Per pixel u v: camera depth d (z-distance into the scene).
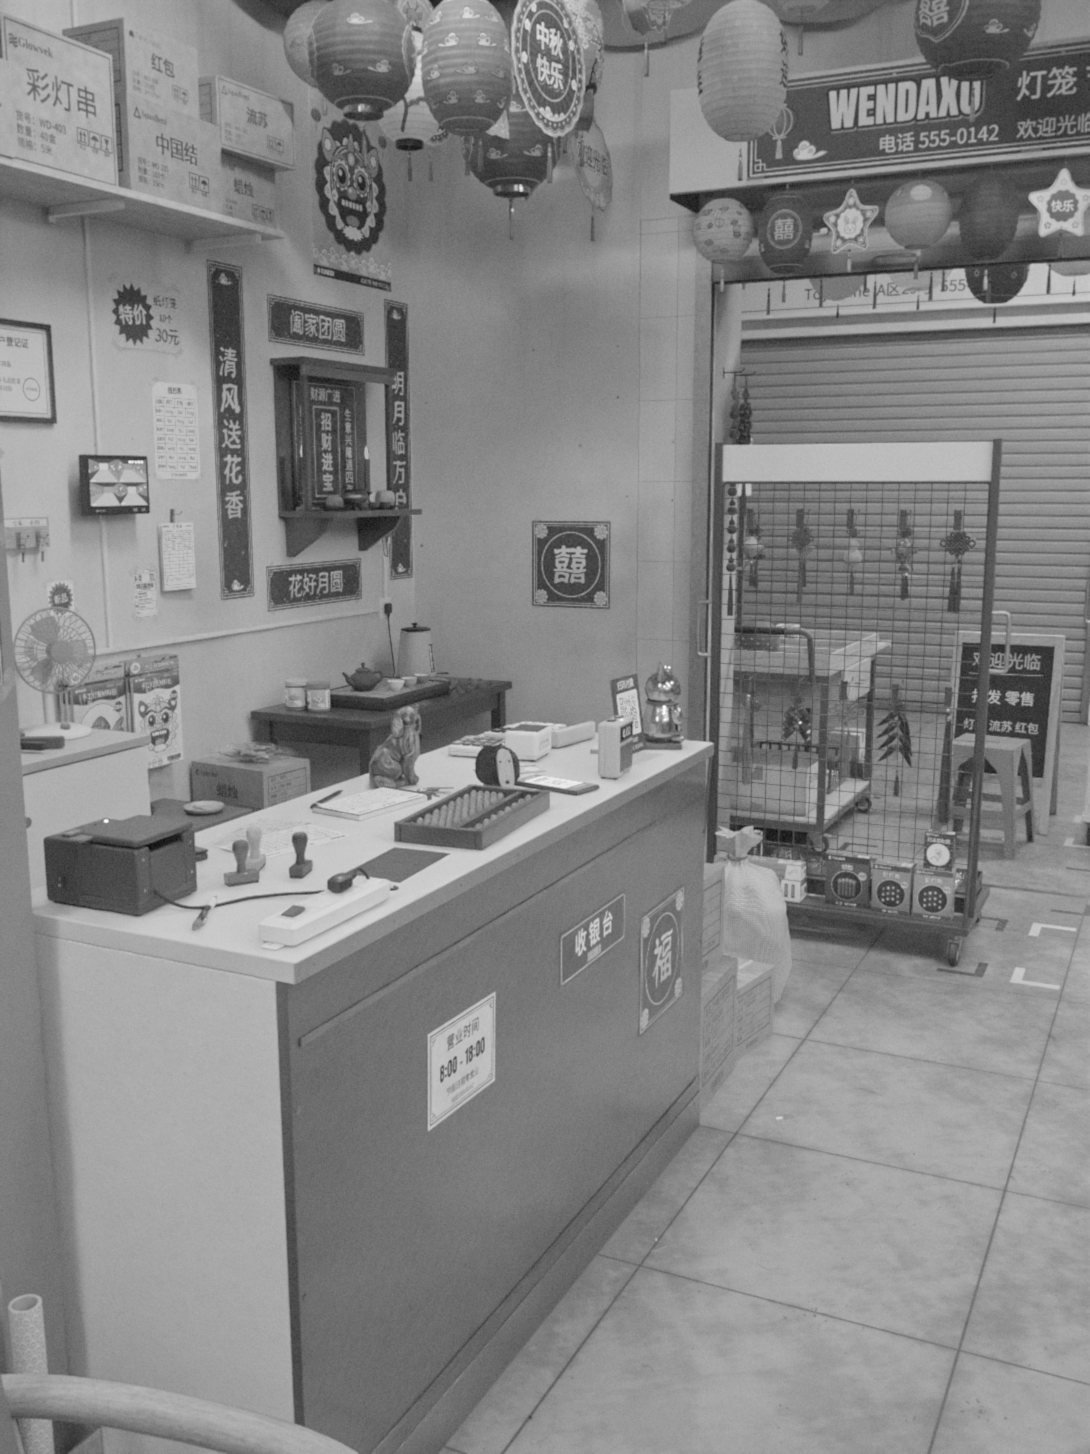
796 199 4.348
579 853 2.403
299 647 4.923
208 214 3.848
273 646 4.783
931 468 4.112
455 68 3.392
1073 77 3.970
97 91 3.477
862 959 4.263
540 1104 2.335
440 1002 1.983
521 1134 2.274
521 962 2.222
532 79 3.334
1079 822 5.979
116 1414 1.122
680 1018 2.980
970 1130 3.129
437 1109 1.999
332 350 4.959
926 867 4.237
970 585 8.645
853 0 4.404
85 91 3.439
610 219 4.982
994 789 6.636
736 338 5.091
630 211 4.943
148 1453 1.887
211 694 4.499
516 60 3.268
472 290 5.277
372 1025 1.817
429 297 5.365
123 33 3.552
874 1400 2.203
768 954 3.761
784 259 4.377
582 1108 2.509
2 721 1.697
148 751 4.146
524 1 3.273
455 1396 2.121
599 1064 2.568
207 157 3.846
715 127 3.495
